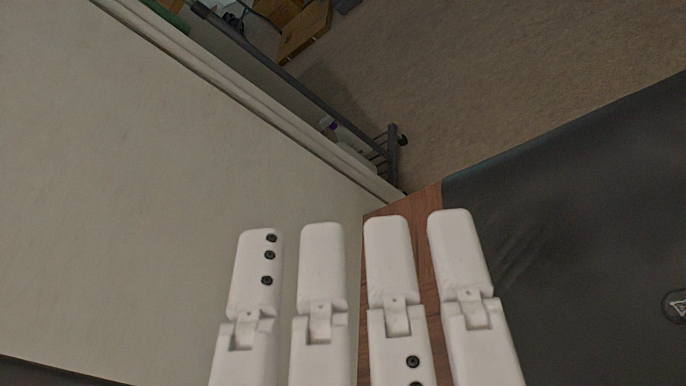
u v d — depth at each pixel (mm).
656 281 327
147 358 634
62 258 603
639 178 368
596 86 1412
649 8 1405
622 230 360
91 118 714
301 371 110
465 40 1971
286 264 905
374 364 110
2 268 546
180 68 899
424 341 113
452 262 129
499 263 423
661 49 1314
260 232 145
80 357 572
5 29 663
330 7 3108
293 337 118
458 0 2148
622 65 1381
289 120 1163
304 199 1024
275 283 133
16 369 229
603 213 377
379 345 113
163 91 844
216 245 799
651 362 306
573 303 360
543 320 371
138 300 658
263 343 117
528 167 441
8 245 561
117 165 717
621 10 1476
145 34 905
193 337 699
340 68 2653
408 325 118
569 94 1469
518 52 1716
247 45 1371
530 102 1566
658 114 376
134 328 638
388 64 2312
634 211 360
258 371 111
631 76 1343
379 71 2341
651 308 321
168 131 817
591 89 1419
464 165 1643
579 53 1516
